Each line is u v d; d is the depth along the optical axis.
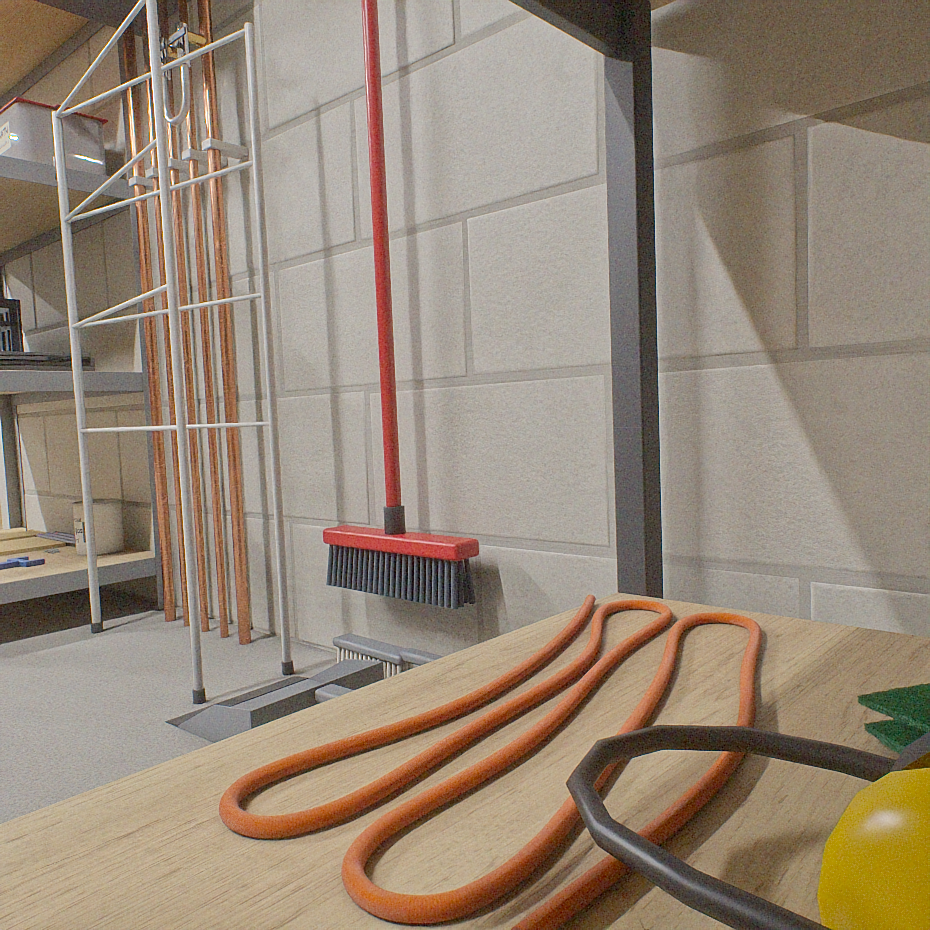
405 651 1.125
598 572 0.977
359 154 1.209
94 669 1.317
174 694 1.178
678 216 0.868
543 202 0.987
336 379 1.292
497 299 1.049
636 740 0.380
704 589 0.883
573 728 0.503
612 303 0.842
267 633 1.494
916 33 0.704
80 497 2.036
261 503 1.470
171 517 1.715
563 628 0.732
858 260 0.749
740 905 0.252
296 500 1.394
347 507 1.300
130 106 1.539
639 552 0.845
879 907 0.236
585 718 0.518
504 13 1.005
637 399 0.831
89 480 1.533
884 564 0.756
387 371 1.121
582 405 0.973
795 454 0.804
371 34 1.088
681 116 0.856
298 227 1.327
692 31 0.841
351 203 1.231
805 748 0.365
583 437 0.976
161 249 1.515
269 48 1.339
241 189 1.431
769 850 0.359
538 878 0.345
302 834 0.389
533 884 0.340
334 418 1.303
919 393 0.725
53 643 1.488
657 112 0.875
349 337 1.261
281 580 1.236
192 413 1.492
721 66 0.823
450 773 0.448
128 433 1.818
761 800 0.404
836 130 0.753
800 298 0.789
